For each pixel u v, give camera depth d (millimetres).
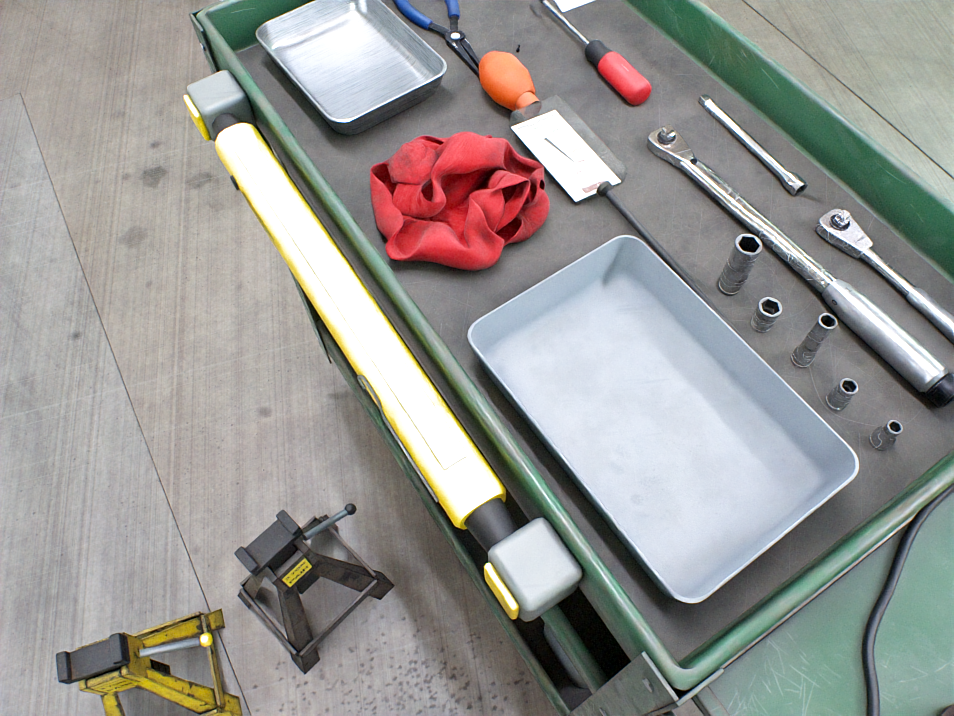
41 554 1374
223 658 1280
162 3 2176
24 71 2045
